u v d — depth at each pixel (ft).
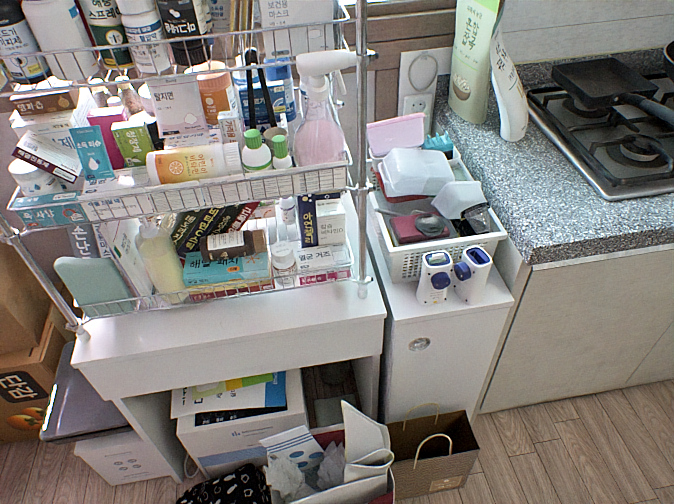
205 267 2.959
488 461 4.650
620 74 3.904
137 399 3.755
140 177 2.450
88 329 3.102
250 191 2.482
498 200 3.213
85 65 1.956
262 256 3.010
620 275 3.301
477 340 3.460
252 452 4.344
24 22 1.845
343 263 3.005
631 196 3.096
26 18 1.823
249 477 4.290
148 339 3.027
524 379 4.179
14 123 2.352
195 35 1.943
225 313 3.150
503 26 3.862
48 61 1.925
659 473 4.508
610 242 2.917
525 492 4.438
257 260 2.987
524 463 4.623
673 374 4.648
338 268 3.028
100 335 3.064
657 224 2.926
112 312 2.945
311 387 5.292
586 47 4.116
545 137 3.659
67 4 1.818
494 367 3.984
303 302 3.189
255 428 4.004
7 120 3.749
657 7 3.969
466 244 3.074
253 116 2.559
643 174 3.247
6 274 3.944
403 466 3.854
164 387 3.295
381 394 4.265
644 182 3.185
